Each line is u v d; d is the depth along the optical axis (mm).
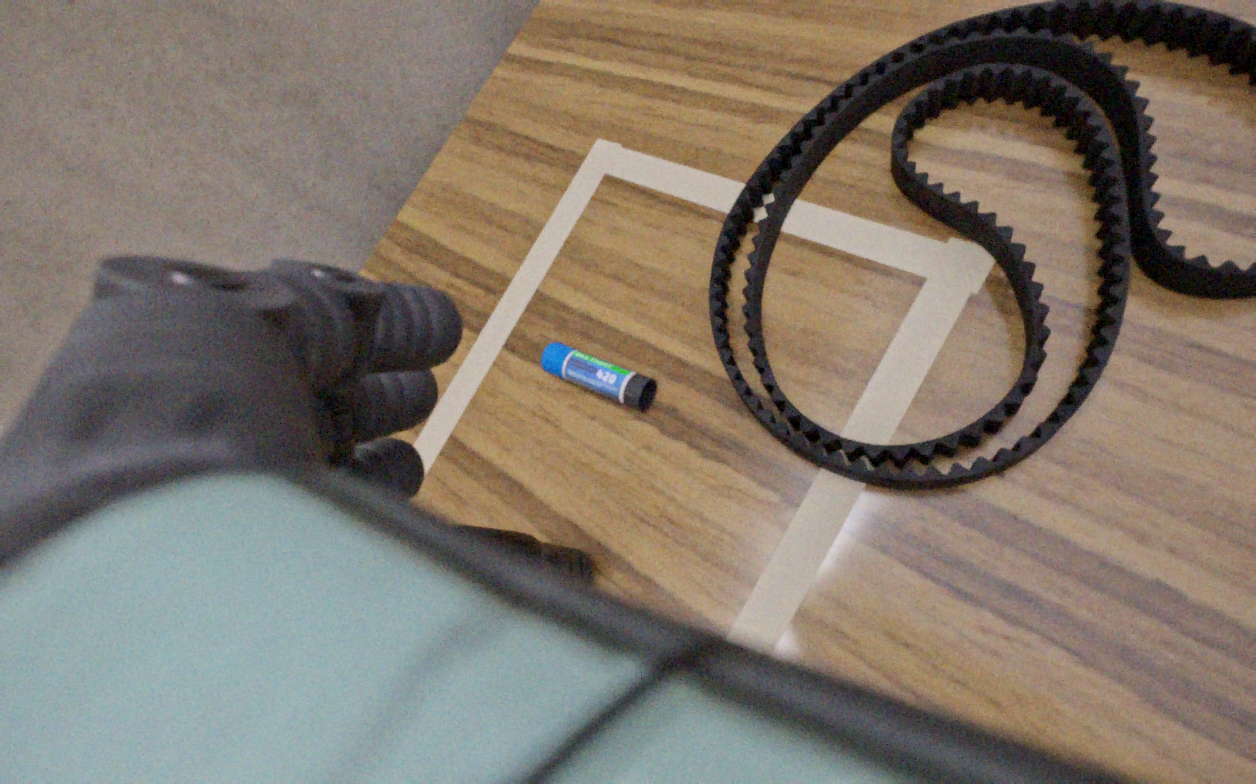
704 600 403
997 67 417
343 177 723
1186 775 295
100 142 531
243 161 629
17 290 519
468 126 645
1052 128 419
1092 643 323
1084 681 319
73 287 549
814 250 454
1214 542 318
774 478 411
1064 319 378
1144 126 370
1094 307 374
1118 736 308
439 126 808
